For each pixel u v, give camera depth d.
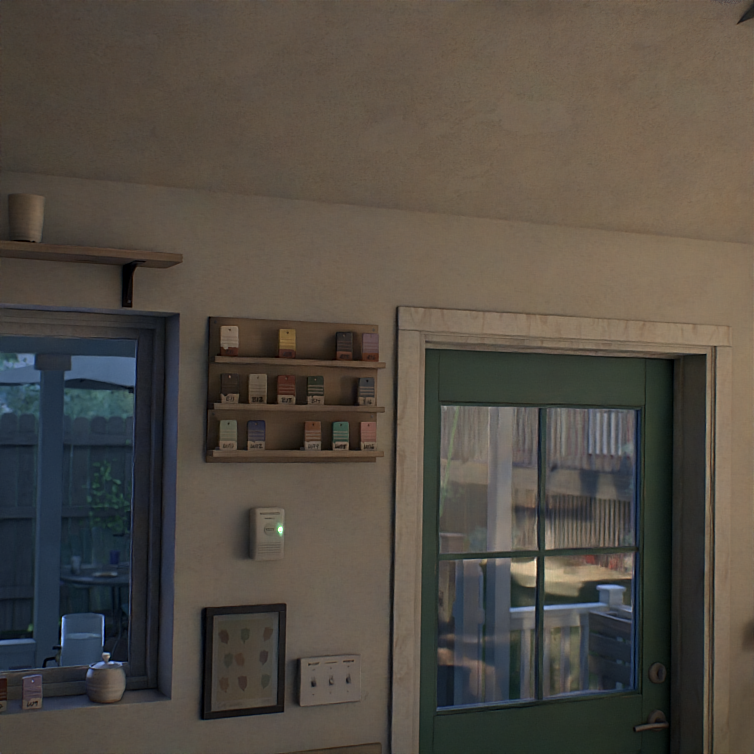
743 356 3.496
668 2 2.397
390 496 2.997
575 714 3.381
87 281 2.685
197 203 2.799
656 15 2.431
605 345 3.287
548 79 2.586
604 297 3.289
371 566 2.970
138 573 2.877
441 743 3.196
